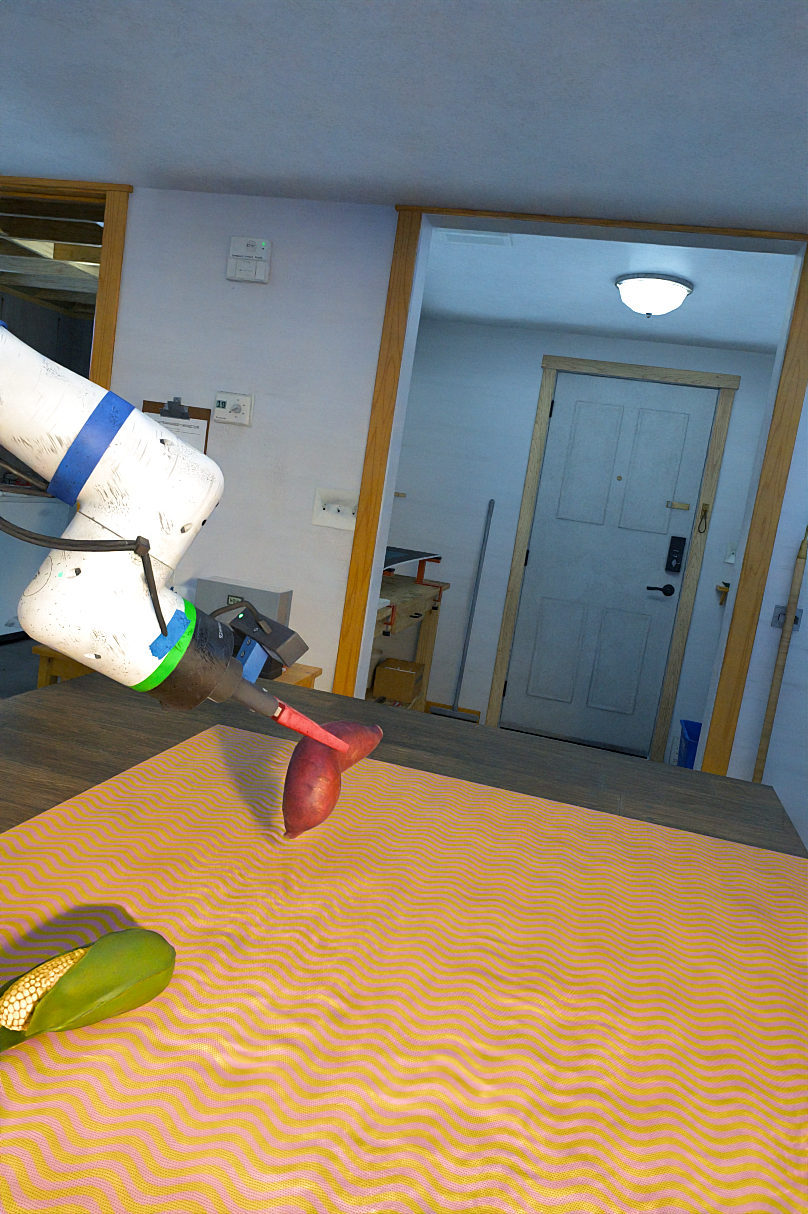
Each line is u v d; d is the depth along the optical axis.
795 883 1.156
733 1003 0.839
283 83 1.747
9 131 2.271
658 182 1.972
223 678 0.888
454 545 4.849
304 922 0.871
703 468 4.494
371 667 4.649
